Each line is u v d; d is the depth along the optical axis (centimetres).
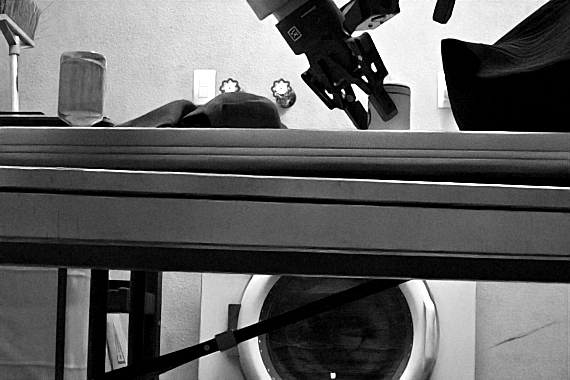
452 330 308.8
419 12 400.6
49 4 413.2
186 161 142.5
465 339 308.3
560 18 151.4
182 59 406.3
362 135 140.9
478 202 90.4
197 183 89.0
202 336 314.7
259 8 149.3
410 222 90.1
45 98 409.3
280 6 147.8
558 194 91.0
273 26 404.7
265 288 309.8
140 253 120.4
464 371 307.3
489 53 149.0
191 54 406.3
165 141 143.0
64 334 282.8
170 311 396.6
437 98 396.4
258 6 149.2
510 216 90.7
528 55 149.5
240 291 315.2
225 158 142.1
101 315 166.7
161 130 143.3
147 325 344.0
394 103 151.7
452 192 90.4
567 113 143.7
